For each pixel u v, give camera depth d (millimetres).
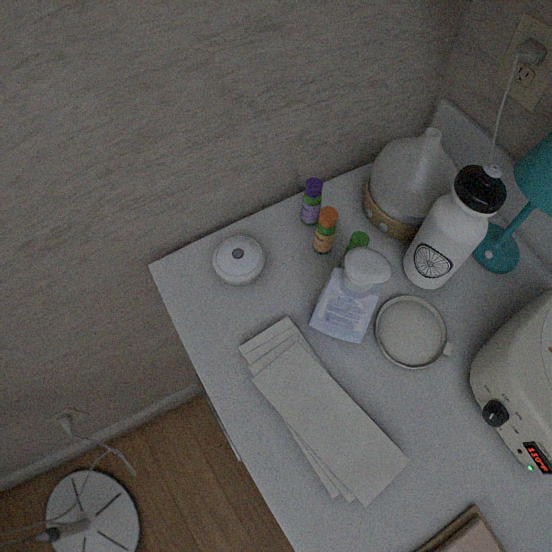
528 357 330
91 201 383
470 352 436
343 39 372
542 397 309
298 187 585
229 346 448
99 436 1096
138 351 763
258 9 294
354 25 360
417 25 399
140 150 366
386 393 416
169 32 273
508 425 345
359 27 366
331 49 378
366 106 497
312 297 478
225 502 1107
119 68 277
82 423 948
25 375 585
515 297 472
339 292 364
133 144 355
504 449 375
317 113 461
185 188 453
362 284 327
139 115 330
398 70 461
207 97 356
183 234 528
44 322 502
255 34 318
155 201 442
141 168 387
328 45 371
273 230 529
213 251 513
